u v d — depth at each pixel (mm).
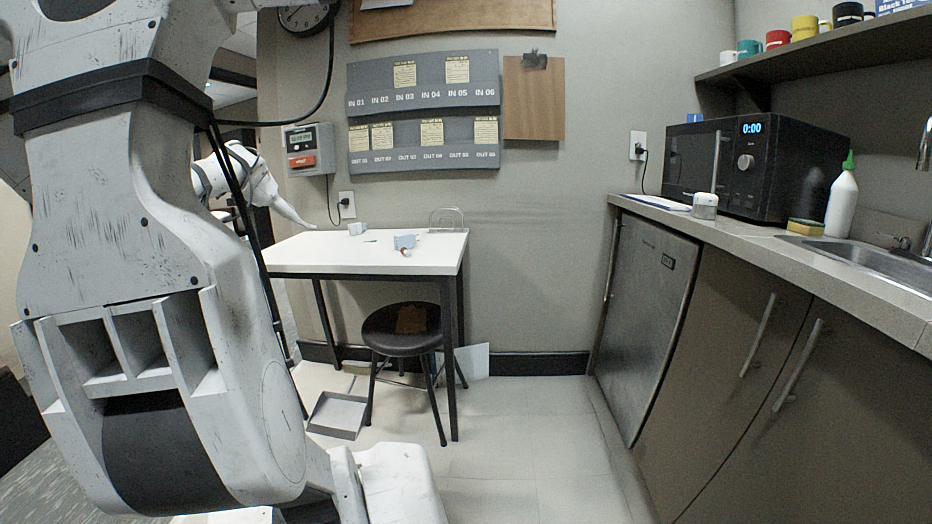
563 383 1307
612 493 752
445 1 854
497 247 1179
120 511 109
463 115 1011
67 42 73
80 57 82
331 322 1372
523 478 852
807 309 288
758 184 503
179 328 149
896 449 116
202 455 148
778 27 562
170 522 511
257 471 162
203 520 562
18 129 67
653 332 802
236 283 197
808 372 272
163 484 128
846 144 412
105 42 89
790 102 611
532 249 1171
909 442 104
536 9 843
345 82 988
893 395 138
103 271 119
